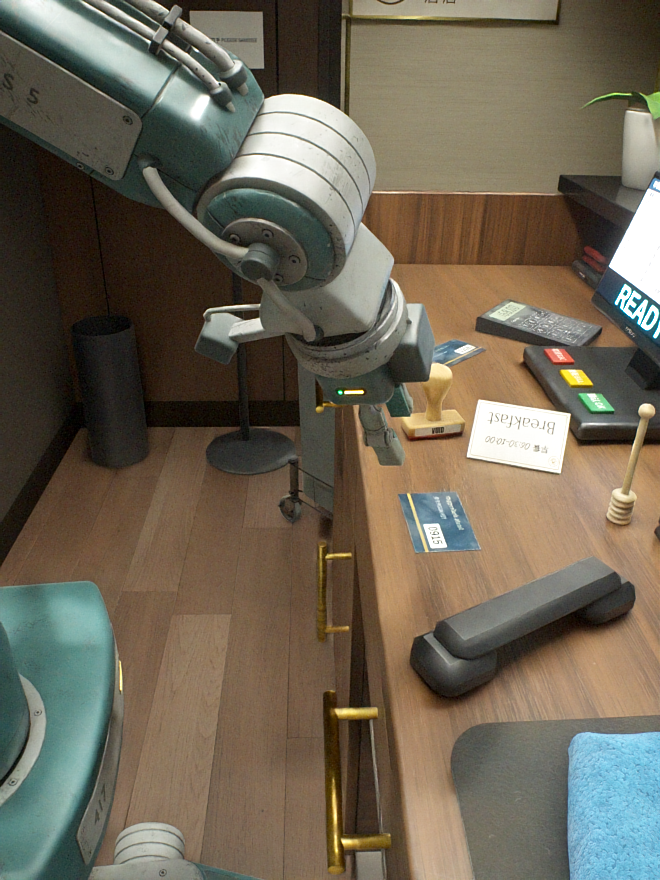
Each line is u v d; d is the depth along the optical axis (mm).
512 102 4179
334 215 301
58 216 2314
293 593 1900
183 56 281
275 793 1384
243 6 2036
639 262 805
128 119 282
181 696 1592
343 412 1119
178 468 2448
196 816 1338
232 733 1507
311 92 2157
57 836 446
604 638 491
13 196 2060
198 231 307
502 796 382
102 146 300
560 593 474
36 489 2249
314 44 2092
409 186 4405
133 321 2499
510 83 4127
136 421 2409
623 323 807
